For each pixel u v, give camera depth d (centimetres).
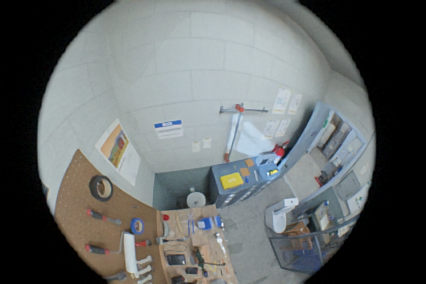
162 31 24.9
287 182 189.4
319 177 168.1
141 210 52.3
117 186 38.7
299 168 216.3
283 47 34.3
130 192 49.8
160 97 52.6
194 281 26.0
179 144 82.4
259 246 94.8
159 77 44.0
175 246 56.9
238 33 31.1
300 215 116.9
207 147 91.7
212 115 70.0
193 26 26.4
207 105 63.7
